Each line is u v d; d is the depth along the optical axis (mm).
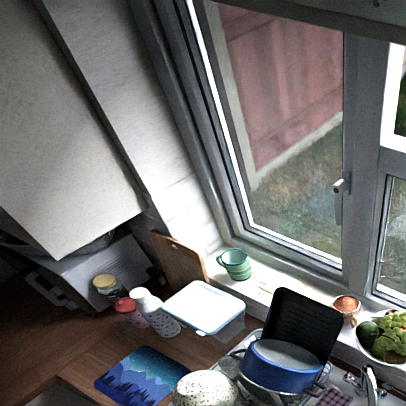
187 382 1112
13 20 742
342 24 603
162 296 1562
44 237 1017
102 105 919
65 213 1024
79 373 1364
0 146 837
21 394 1318
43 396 1401
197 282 1349
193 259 1307
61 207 1007
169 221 1259
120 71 907
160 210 1205
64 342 1436
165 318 1352
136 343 1436
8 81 787
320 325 1220
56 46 814
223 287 1438
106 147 1009
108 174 1053
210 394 1093
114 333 1460
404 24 563
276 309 1255
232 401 1145
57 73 841
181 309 1287
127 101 957
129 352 1414
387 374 1302
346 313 1224
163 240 1321
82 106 913
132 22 870
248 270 1388
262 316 1473
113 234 1379
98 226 1117
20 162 881
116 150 1033
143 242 1492
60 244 1061
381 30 581
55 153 926
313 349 1274
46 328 1470
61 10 765
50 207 986
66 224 1043
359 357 1315
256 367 1096
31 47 784
